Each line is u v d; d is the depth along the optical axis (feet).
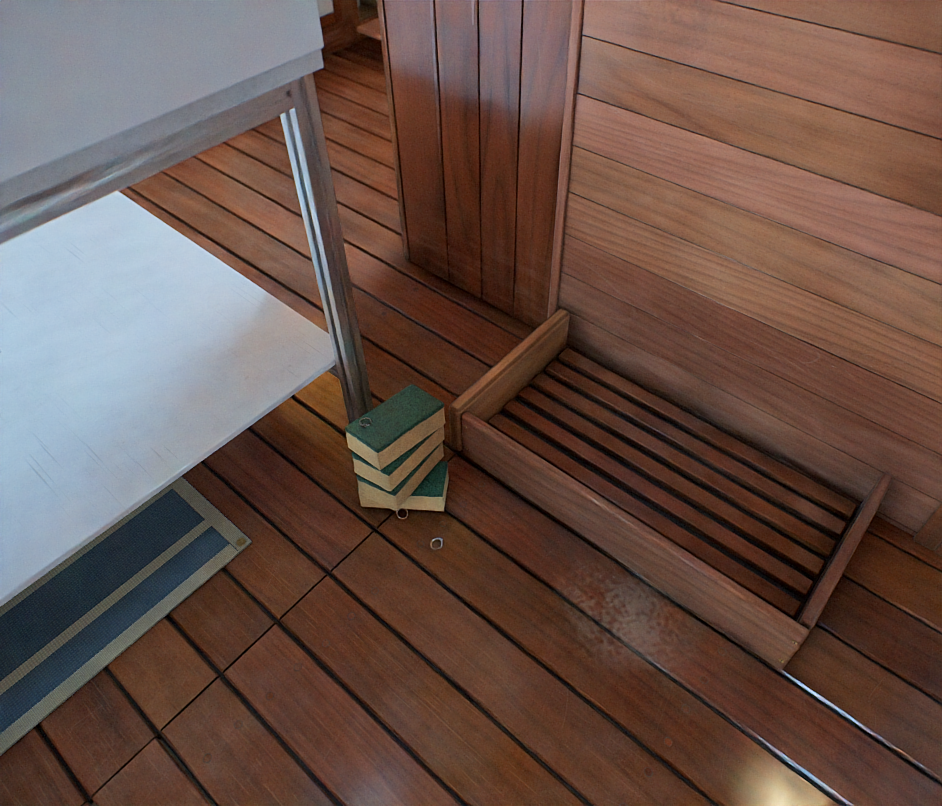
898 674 3.416
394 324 5.186
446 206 4.976
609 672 3.441
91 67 2.091
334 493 4.191
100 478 3.361
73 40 2.021
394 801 3.085
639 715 3.303
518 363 4.373
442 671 3.471
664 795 3.078
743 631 3.433
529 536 3.961
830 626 3.575
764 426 4.173
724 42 3.078
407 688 3.410
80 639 3.599
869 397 3.599
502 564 3.847
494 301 5.232
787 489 4.049
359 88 7.841
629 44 3.375
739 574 3.646
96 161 2.250
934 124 2.732
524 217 4.522
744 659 3.470
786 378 3.873
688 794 3.078
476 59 4.050
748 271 3.649
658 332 4.309
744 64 3.075
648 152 3.641
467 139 4.463
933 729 3.236
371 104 7.573
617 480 4.080
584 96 3.704
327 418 4.583
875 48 2.719
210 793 3.128
